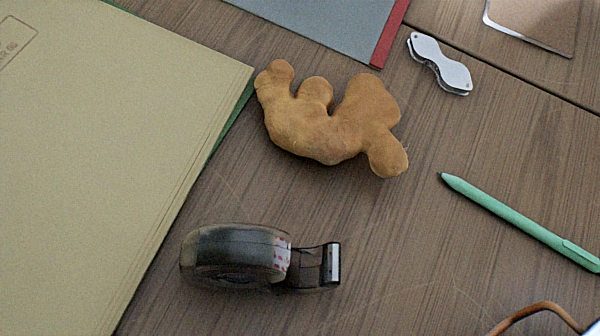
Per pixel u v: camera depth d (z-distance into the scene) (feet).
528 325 1.425
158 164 1.443
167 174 1.434
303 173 1.530
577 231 1.573
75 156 1.419
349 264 1.430
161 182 1.421
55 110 1.471
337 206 1.500
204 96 1.558
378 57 1.739
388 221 1.501
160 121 1.502
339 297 1.386
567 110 1.771
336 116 1.516
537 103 1.766
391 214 1.512
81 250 1.313
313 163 1.549
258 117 1.592
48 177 1.383
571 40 1.894
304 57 1.715
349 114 1.508
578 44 1.913
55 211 1.347
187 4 1.743
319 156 1.438
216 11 1.747
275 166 1.528
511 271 1.487
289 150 1.495
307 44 1.740
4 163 1.383
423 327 1.383
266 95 1.538
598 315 1.465
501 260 1.497
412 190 1.556
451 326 1.394
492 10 1.892
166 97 1.539
